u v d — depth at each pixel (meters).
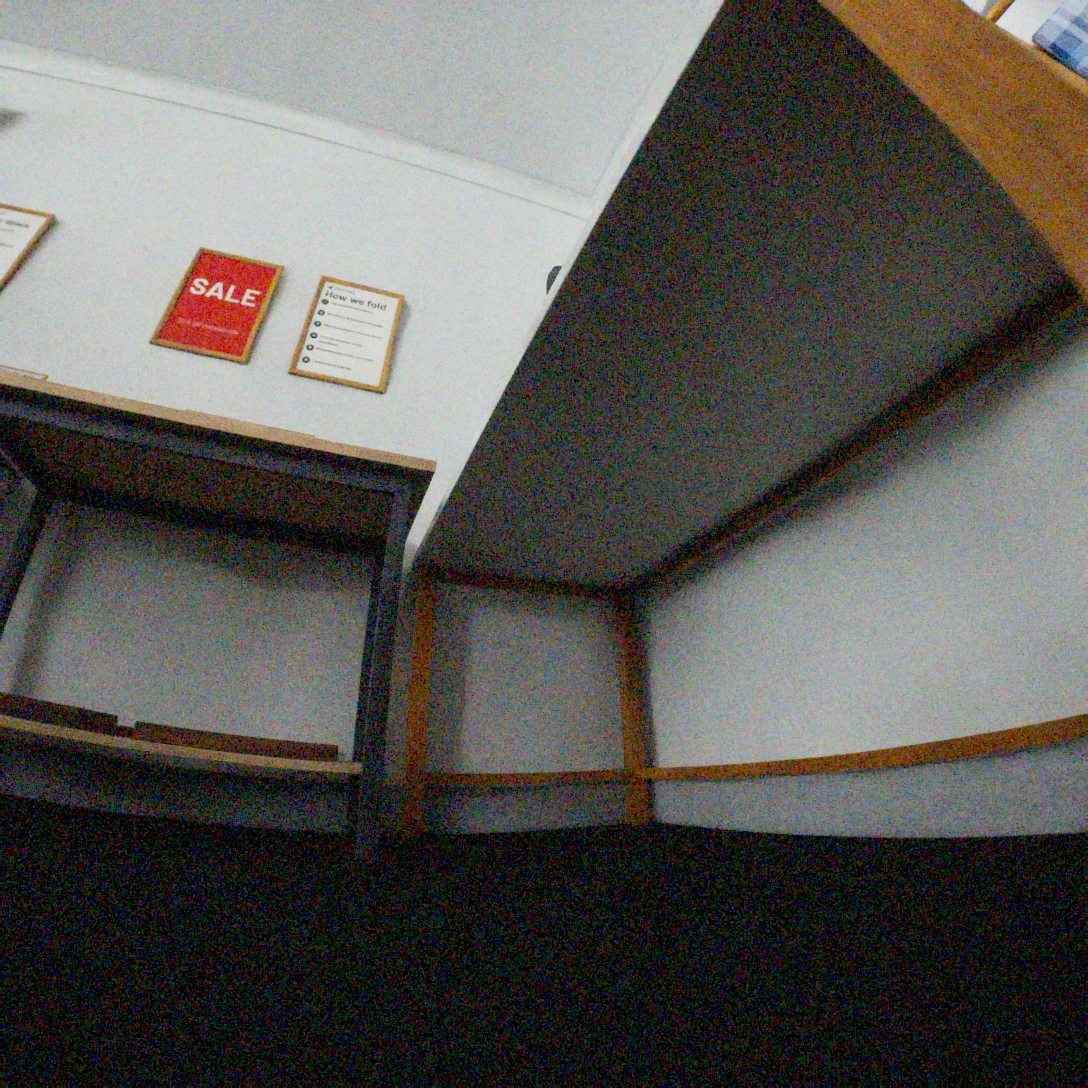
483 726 1.547
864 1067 0.220
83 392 0.999
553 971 0.419
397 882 0.757
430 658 1.502
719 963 0.413
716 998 0.342
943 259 0.694
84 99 2.110
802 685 1.171
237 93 2.429
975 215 0.629
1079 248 0.169
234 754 0.927
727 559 1.538
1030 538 0.782
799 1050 0.251
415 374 2.119
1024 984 0.262
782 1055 0.249
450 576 1.673
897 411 1.018
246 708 1.304
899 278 0.727
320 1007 0.317
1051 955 0.289
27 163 1.808
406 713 1.479
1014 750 0.711
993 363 0.830
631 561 1.665
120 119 2.143
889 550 1.047
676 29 2.340
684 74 0.497
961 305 0.771
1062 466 0.754
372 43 2.323
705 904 0.613
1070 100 0.174
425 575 1.628
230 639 1.377
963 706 0.814
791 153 0.570
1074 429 0.745
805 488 1.201
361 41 2.309
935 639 0.902
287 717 1.338
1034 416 0.814
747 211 0.638
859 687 1.028
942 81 0.237
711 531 1.487
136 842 0.771
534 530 1.433
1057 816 0.608
